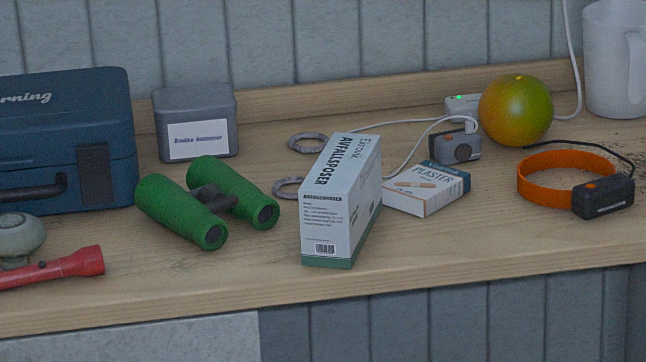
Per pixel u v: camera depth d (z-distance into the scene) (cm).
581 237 188.8
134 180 200.5
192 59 220.6
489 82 227.9
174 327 182.3
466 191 200.7
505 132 209.5
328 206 180.7
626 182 193.6
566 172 205.4
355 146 191.2
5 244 182.8
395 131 219.9
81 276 185.2
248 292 181.7
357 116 225.3
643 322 242.4
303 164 211.2
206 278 183.5
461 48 226.6
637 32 213.4
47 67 217.7
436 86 226.8
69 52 217.3
